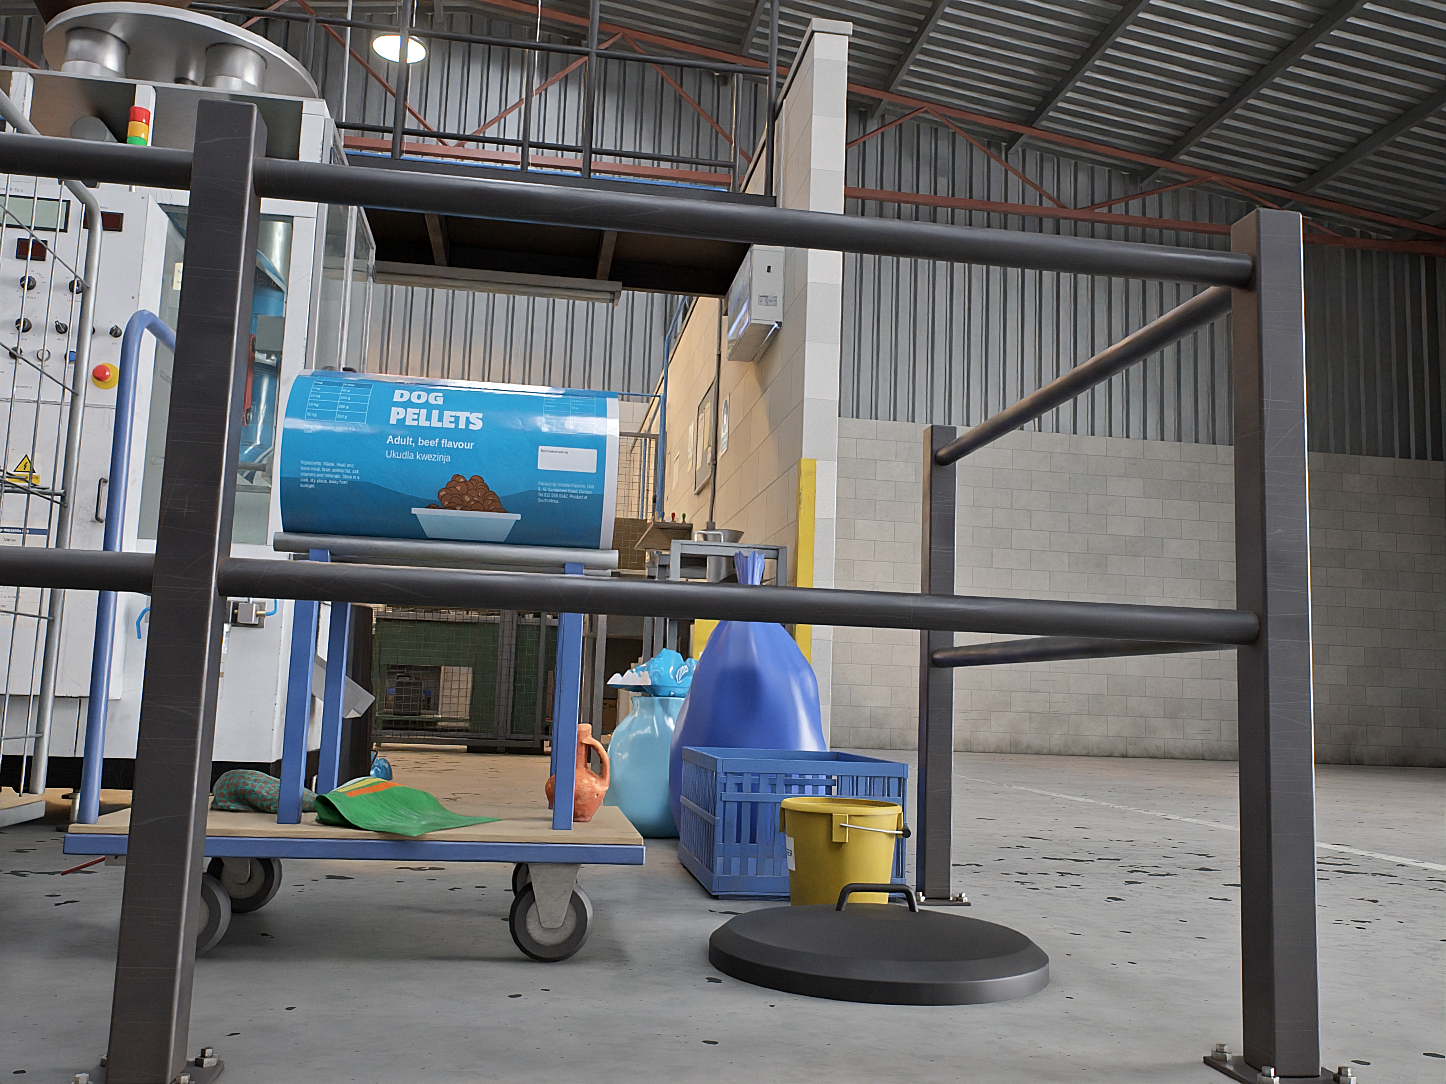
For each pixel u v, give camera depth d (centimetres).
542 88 1137.5
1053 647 198.7
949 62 1156.6
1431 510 1294.8
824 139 422.2
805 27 1139.1
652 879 270.7
